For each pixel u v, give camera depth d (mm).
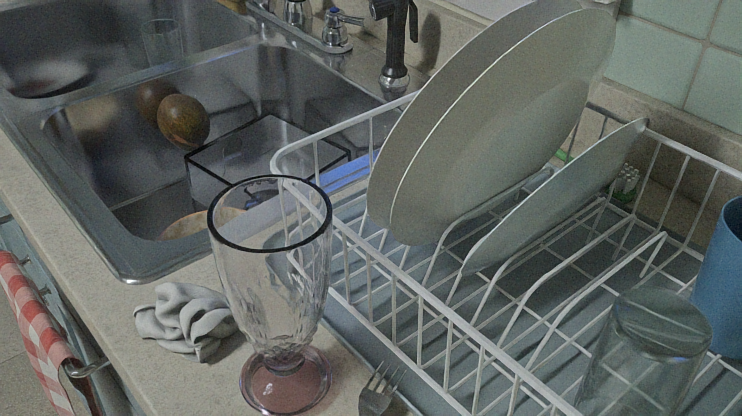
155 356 574
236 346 584
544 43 479
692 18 694
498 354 431
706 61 701
